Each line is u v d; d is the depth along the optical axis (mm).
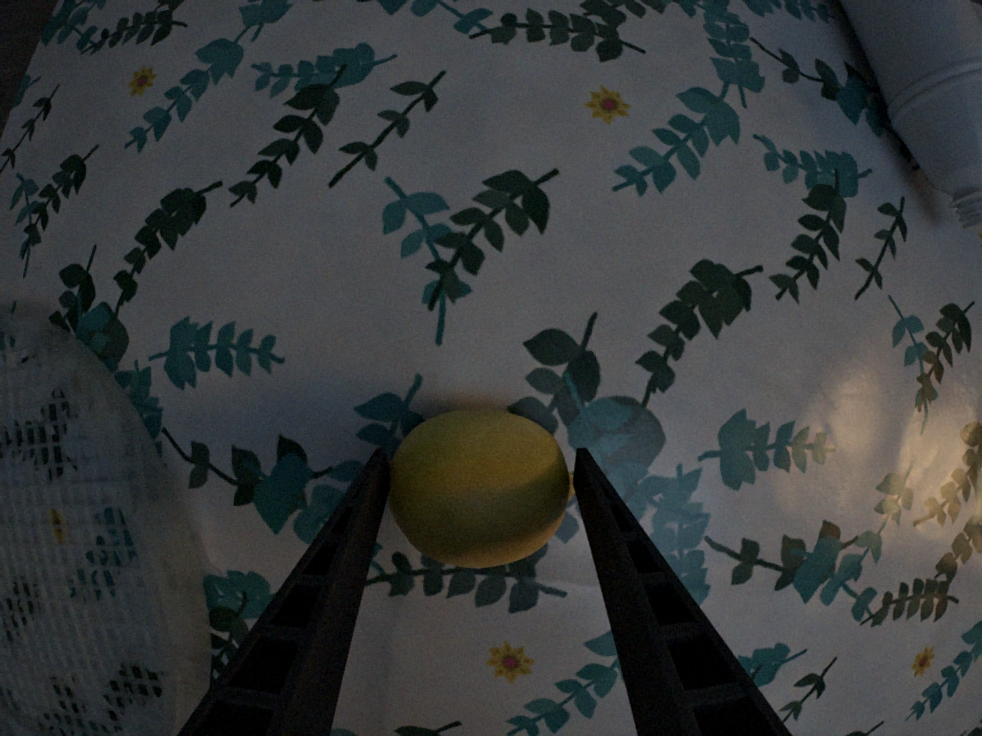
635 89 194
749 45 194
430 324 192
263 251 195
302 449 193
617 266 193
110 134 197
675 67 194
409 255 194
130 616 193
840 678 188
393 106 195
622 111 194
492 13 195
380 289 194
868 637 188
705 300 192
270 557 192
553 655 190
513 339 193
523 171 193
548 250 193
